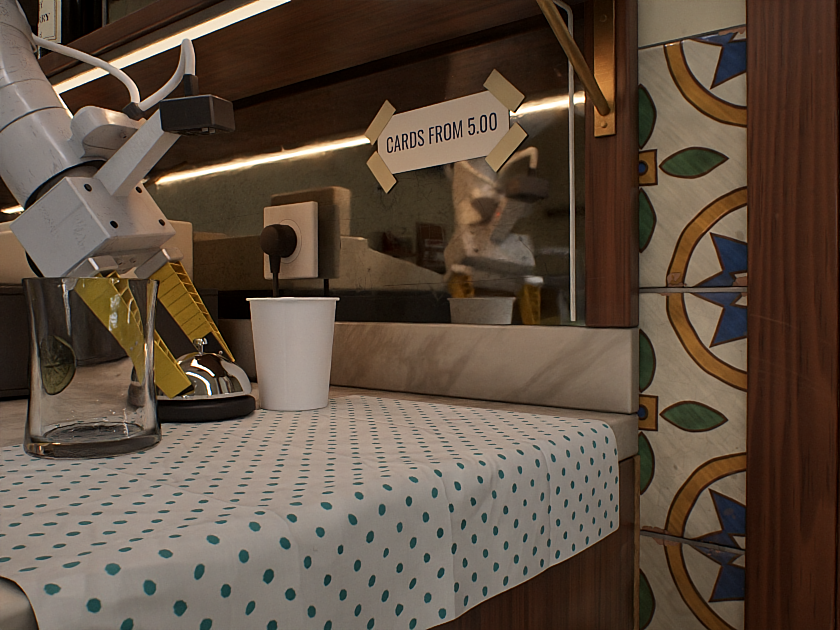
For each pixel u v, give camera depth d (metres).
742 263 0.548
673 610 0.584
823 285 0.503
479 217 0.685
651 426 0.594
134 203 0.586
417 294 0.733
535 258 0.648
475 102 0.684
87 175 0.561
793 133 0.513
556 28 0.523
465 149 0.692
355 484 0.352
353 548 0.326
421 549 0.363
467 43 0.691
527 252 0.653
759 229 0.528
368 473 0.382
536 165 0.646
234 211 0.918
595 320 0.598
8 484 0.363
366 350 0.762
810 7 0.504
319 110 0.819
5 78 0.543
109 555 0.253
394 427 0.527
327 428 0.525
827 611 0.503
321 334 0.613
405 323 0.731
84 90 0.838
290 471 0.392
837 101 0.499
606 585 0.550
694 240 0.570
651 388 0.593
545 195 0.641
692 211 0.571
